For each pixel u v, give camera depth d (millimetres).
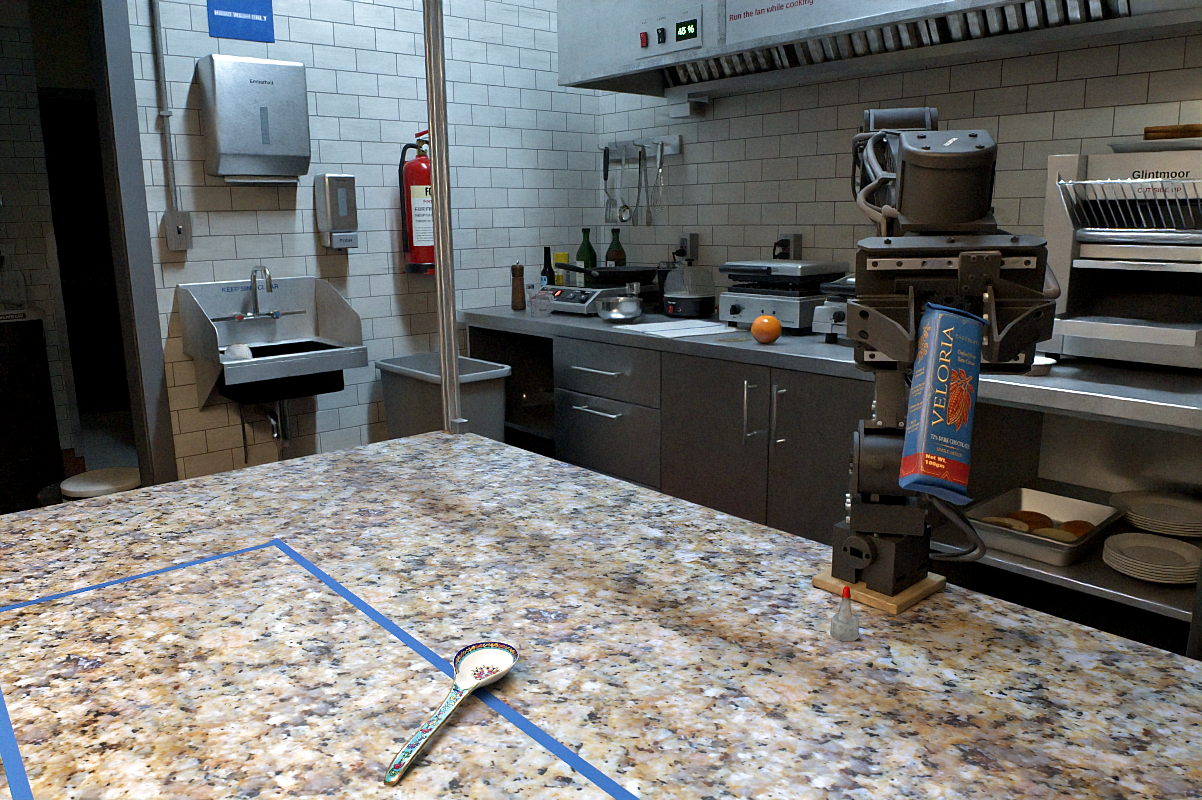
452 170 3140
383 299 3035
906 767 703
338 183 2766
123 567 1141
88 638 941
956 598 1015
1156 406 1507
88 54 5704
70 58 5638
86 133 9146
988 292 518
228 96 2469
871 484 971
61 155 9022
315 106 2772
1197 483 2099
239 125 2502
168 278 2556
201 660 894
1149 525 1950
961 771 695
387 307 3050
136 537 1252
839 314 2184
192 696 824
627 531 1256
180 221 2517
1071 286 1838
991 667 857
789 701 806
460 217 3192
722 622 968
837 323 2209
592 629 956
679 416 2445
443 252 1785
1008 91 2318
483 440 1787
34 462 3572
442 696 823
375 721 782
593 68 2673
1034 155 2293
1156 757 703
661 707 800
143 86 2431
